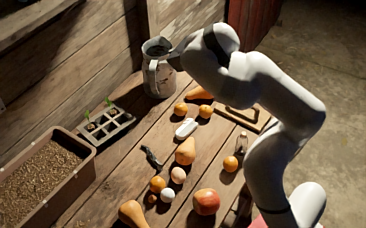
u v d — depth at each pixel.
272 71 0.680
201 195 1.020
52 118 1.172
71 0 0.805
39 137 1.090
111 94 1.408
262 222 1.075
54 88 1.126
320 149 2.256
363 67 2.771
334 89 2.614
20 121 1.057
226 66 0.745
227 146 1.227
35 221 0.960
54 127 1.116
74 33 1.106
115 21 1.264
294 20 3.216
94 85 1.297
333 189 2.064
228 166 1.122
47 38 1.021
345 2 3.402
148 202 1.090
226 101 0.680
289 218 0.728
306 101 0.666
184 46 0.800
